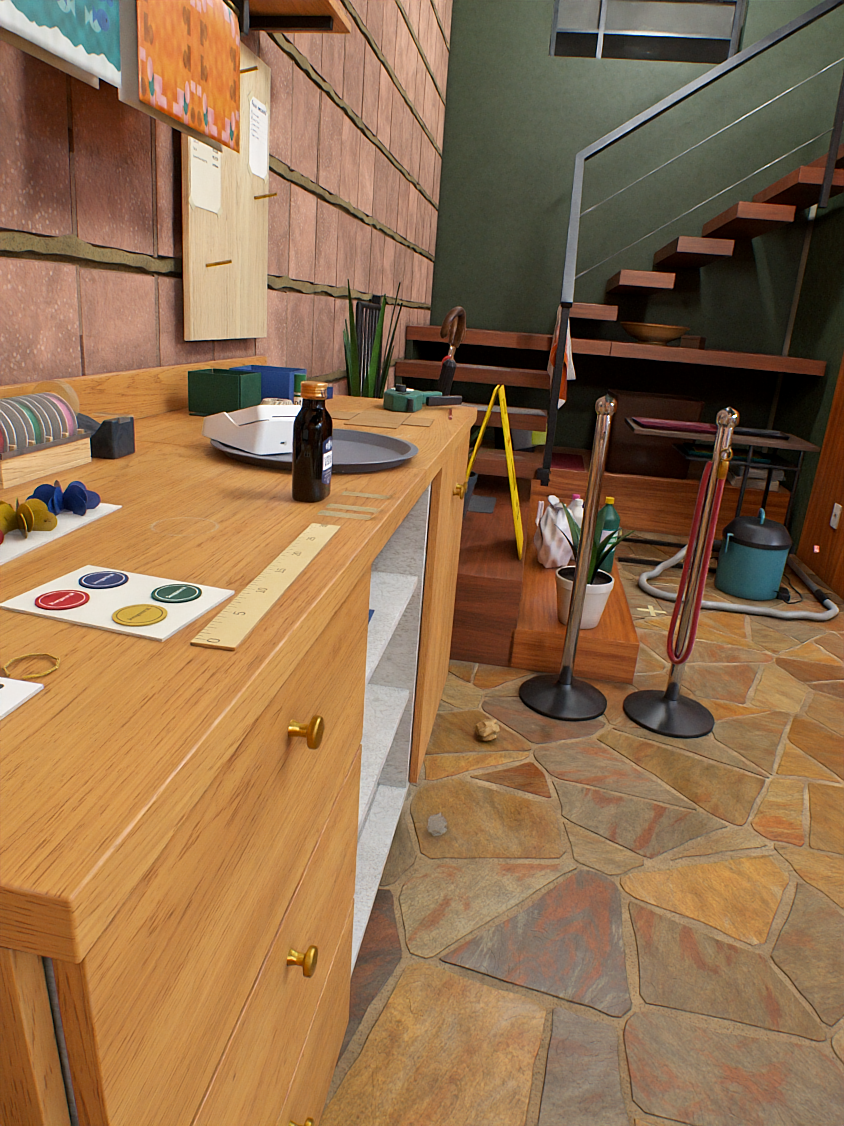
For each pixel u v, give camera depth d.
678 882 1.571
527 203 4.707
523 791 1.855
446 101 4.596
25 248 1.082
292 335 2.327
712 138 4.419
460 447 1.749
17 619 0.512
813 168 3.607
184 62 1.107
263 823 0.553
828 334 3.968
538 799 1.827
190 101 1.141
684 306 4.744
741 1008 1.272
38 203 1.099
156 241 1.451
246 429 1.092
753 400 4.851
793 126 4.326
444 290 4.958
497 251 4.827
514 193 4.701
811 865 1.646
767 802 1.869
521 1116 1.069
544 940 1.397
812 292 4.278
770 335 4.711
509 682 2.416
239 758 0.485
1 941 0.292
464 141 4.652
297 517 0.815
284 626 0.536
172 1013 0.418
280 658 0.509
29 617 0.517
